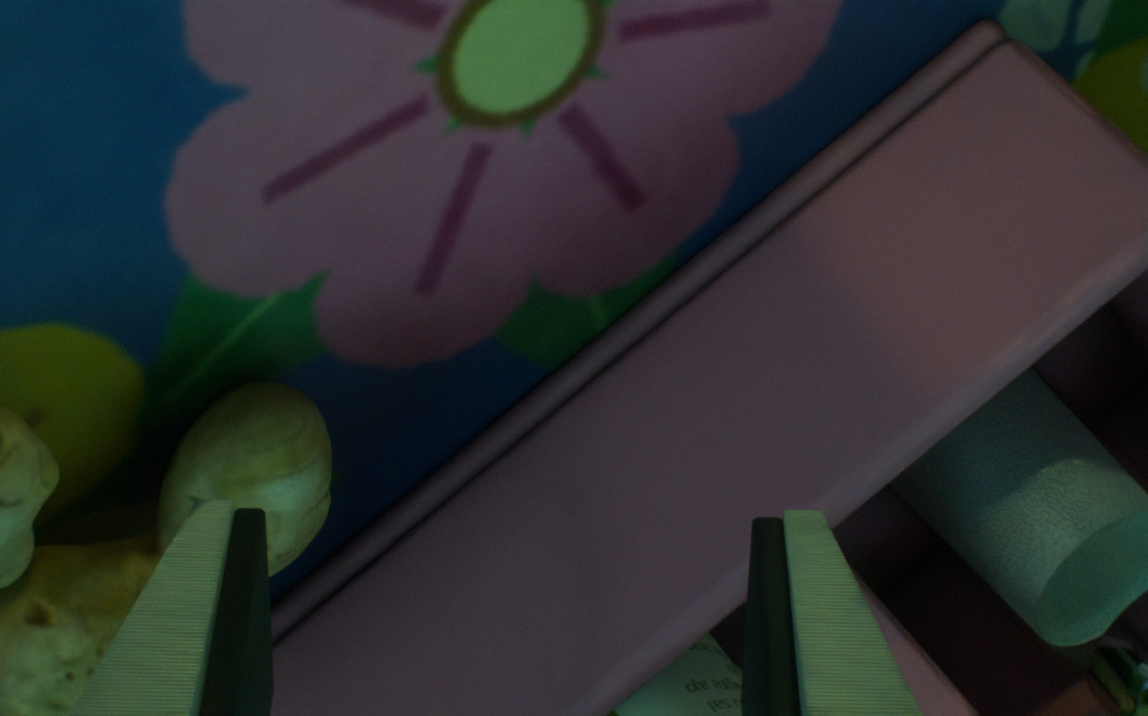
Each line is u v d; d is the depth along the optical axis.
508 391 0.525
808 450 0.494
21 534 0.448
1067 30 0.542
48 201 0.445
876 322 0.501
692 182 0.515
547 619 0.499
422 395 0.514
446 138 0.479
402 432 0.518
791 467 0.494
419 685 0.504
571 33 0.479
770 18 0.500
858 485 0.488
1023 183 0.503
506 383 0.523
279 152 0.463
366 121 0.468
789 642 0.179
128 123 0.444
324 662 0.514
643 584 0.495
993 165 0.508
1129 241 0.488
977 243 0.501
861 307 0.504
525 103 0.483
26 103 0.432
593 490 0.509
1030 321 0.489
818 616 0.178
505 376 0.522
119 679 0.171
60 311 0.460
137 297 0.466
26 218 0.445
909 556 0.609
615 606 0.495
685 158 0.511
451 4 0.462
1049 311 0.488
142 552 0.478
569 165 0.497
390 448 0.519
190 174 0.456
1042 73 0.513
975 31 0.524
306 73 0.455
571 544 0.505
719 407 0.506
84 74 0.434
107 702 0.169
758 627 0.182
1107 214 0.493
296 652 0.518
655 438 0.509
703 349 0.514
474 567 0.511
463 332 0.510
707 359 0.512
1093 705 0.578
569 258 0.512
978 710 0.588
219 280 0.473
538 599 0.502
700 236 0.525
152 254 0.462
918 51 0.524
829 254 0.513
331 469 0.488
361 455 0.516
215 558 0.183
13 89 0.429
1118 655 0.528
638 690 0.500
